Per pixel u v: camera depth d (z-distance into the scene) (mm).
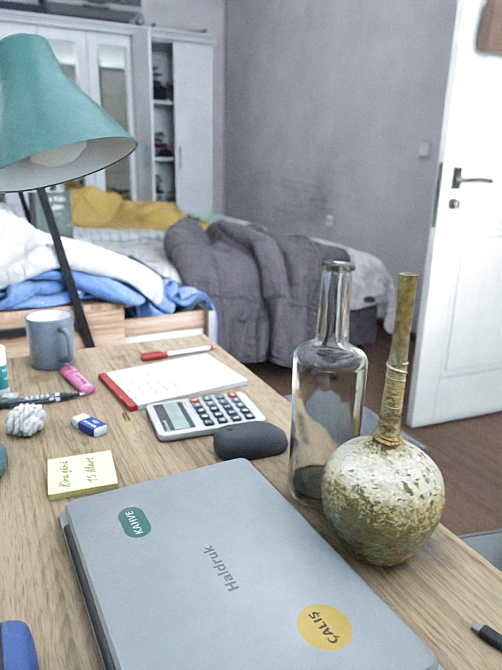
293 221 4737
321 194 4301
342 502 489
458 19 1909
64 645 432
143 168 4796
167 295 1596
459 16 1903
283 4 4478
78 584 493
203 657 399
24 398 830
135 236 3787
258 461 697
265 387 920
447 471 2065
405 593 490
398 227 3547
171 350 1084
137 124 4758
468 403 2464
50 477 638
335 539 558
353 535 491
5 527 565
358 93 3752
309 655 402
